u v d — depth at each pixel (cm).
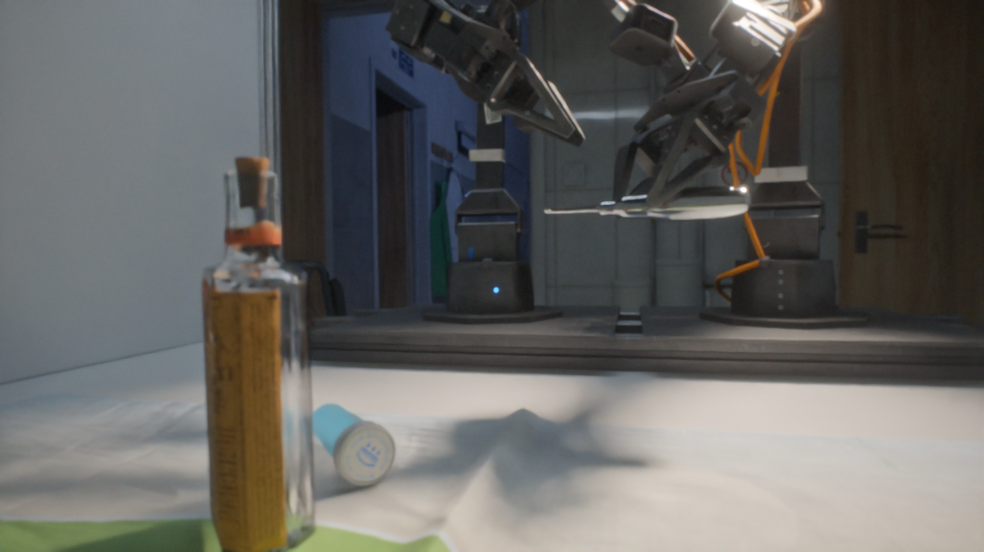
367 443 36.3
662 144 58.3
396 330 75.5
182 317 95.1
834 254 229.4
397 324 81.9
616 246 246.8
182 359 82.5
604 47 244.4
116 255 82.6
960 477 36.3
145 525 31.3
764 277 77.5
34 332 70.8
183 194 95.3
